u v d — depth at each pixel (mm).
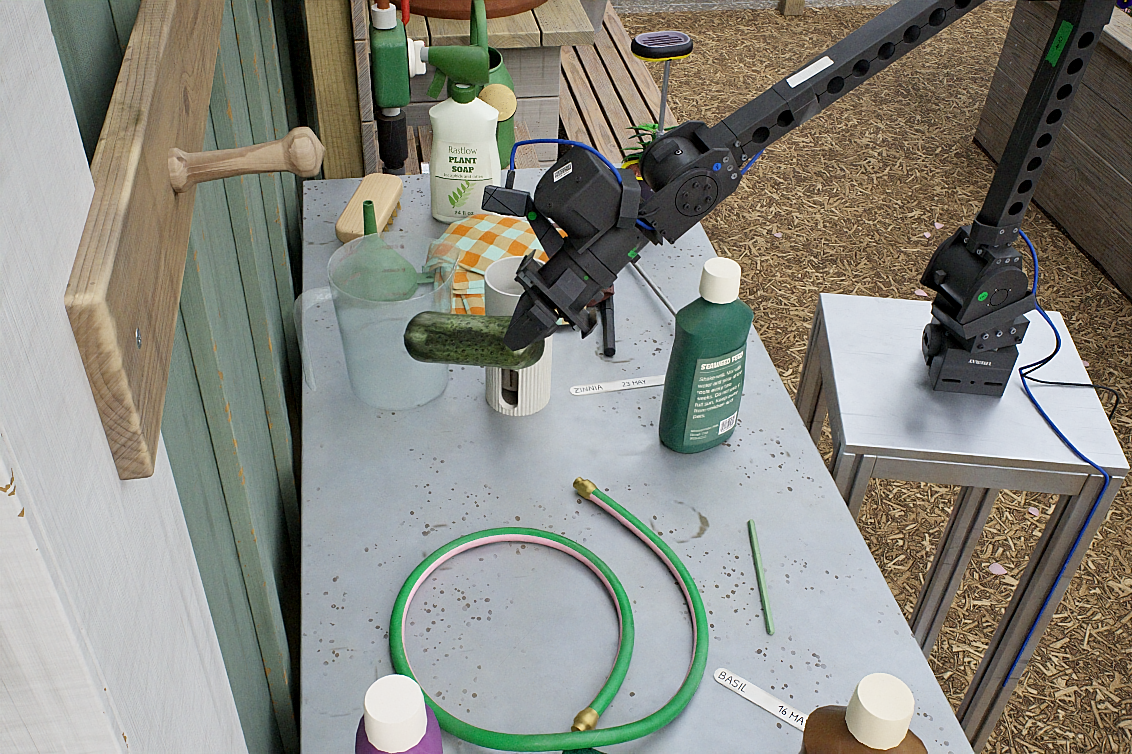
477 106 1519
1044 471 1246
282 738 1071
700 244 1614
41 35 376
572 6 2901
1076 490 1260
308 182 1710
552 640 1056
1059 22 1066
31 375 334
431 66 2895
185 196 562
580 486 1195
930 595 1787
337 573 1110
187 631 536
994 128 3636
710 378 1192
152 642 461
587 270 1017
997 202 1177
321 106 1790
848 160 3635
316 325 1427
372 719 715
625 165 1625
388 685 733
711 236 3236
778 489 1227
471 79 1492
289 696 1030
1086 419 1290
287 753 1089
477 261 1504
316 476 1215
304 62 2482
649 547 1153
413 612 1076
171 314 497
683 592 1108
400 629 1043
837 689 1025
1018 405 1305
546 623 1072
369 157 1831
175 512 532
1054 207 3353
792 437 1295
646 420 1308
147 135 478
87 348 388
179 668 510
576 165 981
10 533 320
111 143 460
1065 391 1329
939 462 1251
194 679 543
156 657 466
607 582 1099
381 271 1325
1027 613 1401
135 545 446
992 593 2224
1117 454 1244
